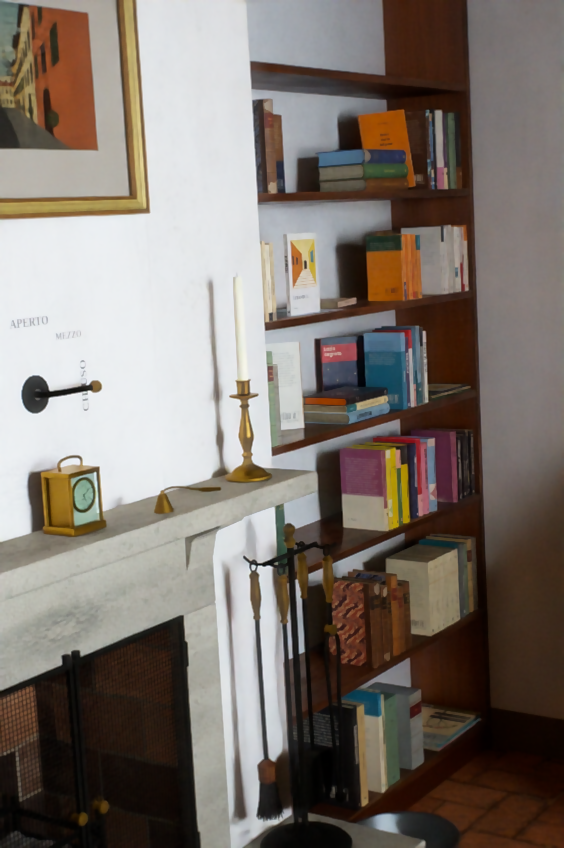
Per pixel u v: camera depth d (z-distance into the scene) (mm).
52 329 2419
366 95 4001
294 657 2874
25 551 2247
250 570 2791
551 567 4156
